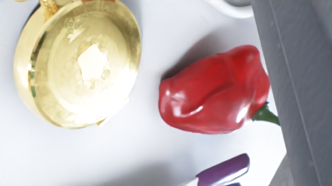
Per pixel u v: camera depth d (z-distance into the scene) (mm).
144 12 244
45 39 201
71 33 206
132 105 257
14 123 220
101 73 220
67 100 214
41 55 202
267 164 343
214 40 278
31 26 204
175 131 281
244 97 263
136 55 230
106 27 215
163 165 283
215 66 260
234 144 315
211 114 261
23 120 223
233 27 284
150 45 252
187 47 268
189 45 268
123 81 229
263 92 273
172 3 253
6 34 206
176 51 264
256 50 269
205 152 301
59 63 207
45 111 211
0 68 209
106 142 254
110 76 224
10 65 211
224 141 309
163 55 259
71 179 248
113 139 256
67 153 242
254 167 335
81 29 208
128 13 221
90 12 209
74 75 212
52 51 203
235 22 284
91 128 246
